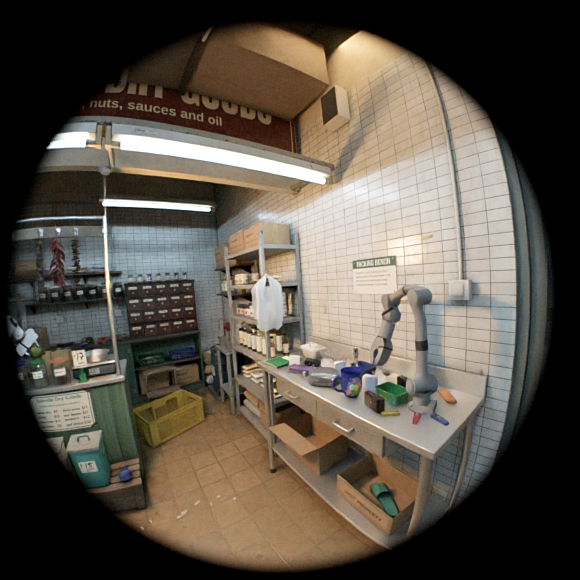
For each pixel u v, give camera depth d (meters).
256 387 2.220
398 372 1.277
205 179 1.549
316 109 1.655
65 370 1.412
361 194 1.420
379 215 1.332
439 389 1.022
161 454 1.906
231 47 1.073
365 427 0.918
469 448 0.927
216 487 1.552
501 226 0.842
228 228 3.317
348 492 1.141
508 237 0.825
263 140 1.687
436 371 1.096
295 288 2.086
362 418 0.899
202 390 3.220
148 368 2.929
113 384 1.511
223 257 2.988
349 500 1.136
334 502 1.157
